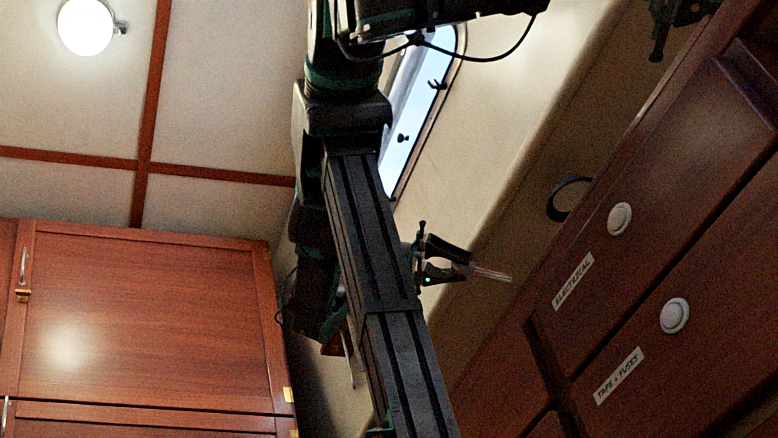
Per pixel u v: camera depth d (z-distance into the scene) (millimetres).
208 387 1819
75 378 1776
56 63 1797
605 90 1176
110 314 1912
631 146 783
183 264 2059
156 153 1998
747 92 636
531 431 900
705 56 696
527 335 928
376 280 871
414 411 761
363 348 878
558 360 857
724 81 655
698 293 669
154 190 2090
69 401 1733
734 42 668
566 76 1154
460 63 1386
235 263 2092
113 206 2128
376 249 901
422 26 764
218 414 1769
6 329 1827
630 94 1182
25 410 1697
